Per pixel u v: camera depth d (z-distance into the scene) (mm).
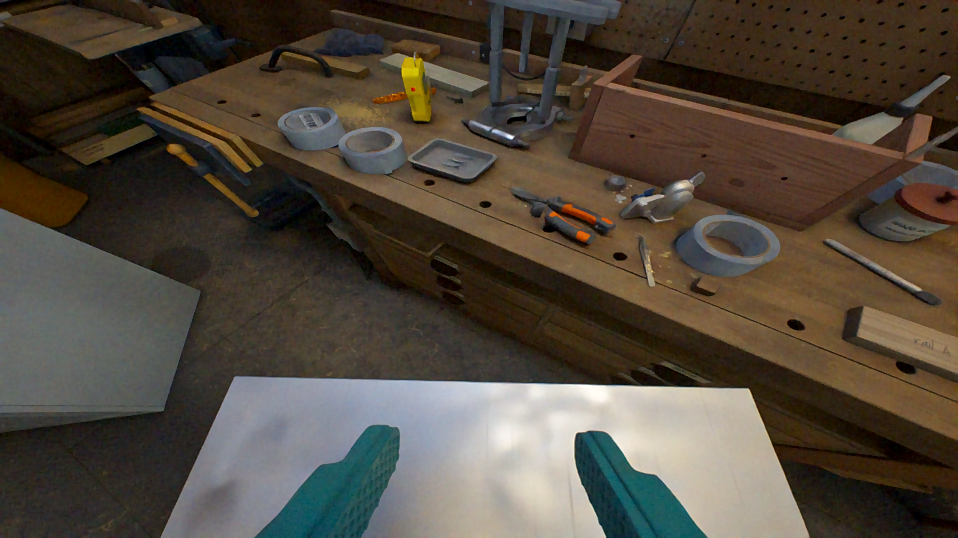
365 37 883
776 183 458
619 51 694
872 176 394
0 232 831
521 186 567
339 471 85
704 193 528
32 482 1042
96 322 1004
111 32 843
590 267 470
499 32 526
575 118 682
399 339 1299
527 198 536
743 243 477
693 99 654
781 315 423
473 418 344
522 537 289
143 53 978
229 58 1522
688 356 646
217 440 335
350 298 1407
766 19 531
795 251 481
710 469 316
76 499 1015
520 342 1211
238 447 331
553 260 477
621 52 693
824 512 975
